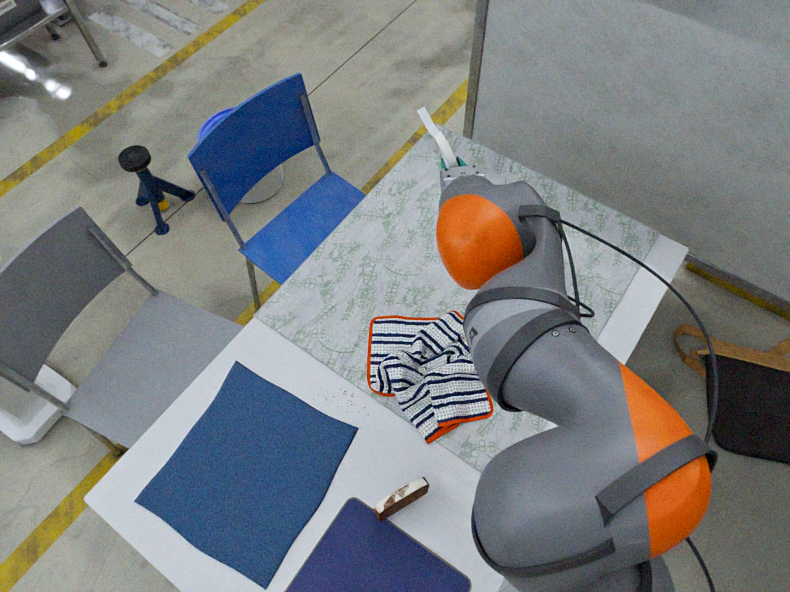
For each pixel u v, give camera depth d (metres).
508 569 0.521
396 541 1.026
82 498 1.784
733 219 1.812
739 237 1.849
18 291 1.303
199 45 2.876
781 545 1.694
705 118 1.621
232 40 2.892
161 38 2.907
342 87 2.709
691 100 1.607
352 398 1.163
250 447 1.112
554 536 0.491
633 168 1.899
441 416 1.114
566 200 1.411
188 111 2.640
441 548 1.021
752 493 1.769
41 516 1.759
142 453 1.112
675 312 2.087
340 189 1.829
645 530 0.482
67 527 1.742
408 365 1.160
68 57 2.841
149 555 1.021
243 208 2.352
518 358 0.608
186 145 2.532
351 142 2.530
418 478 1.006
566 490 0.494
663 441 0.508
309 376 1.188
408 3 3.029
